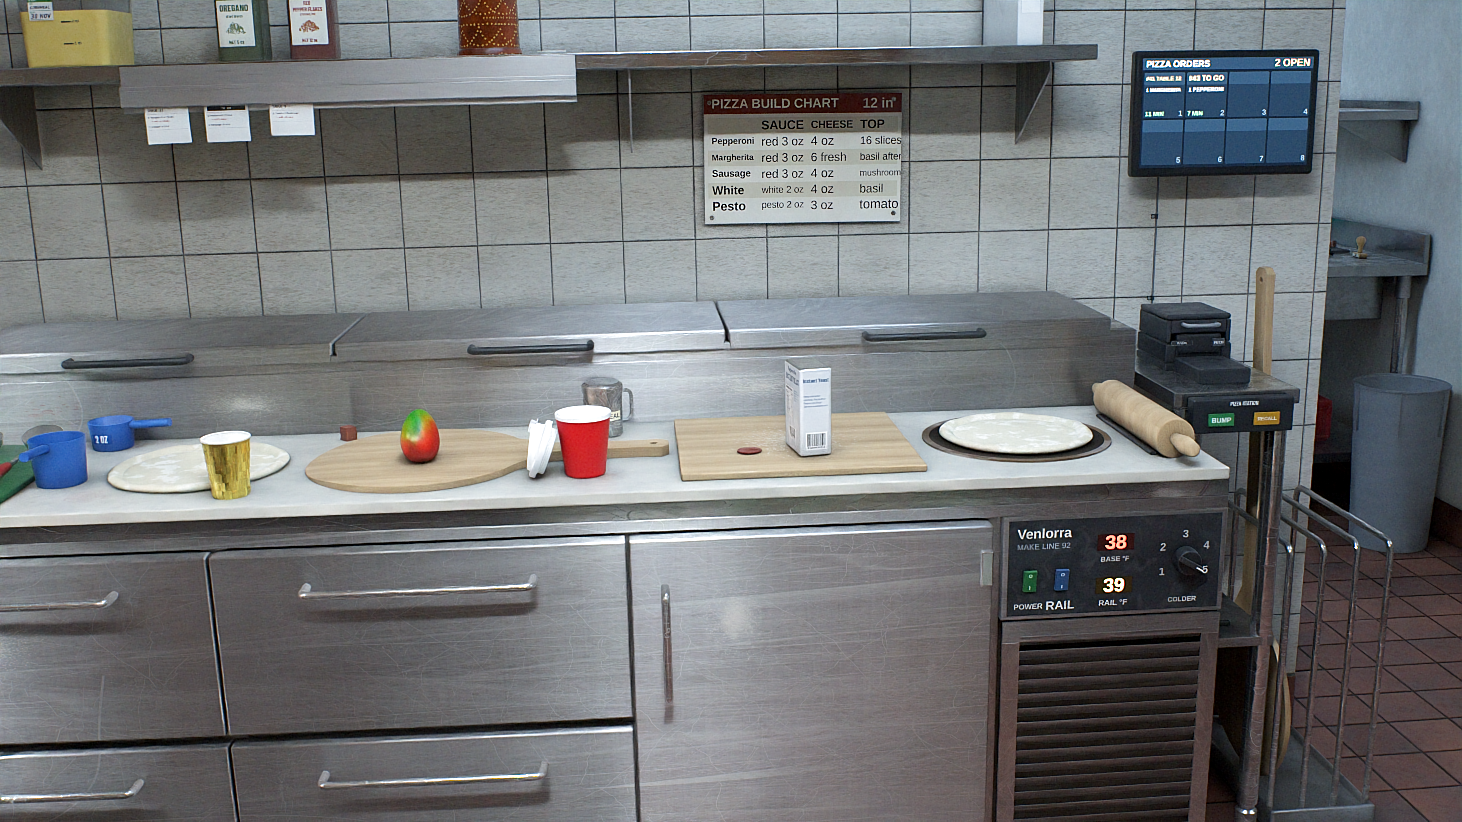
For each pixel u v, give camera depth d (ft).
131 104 8.224
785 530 7.227
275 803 7.301
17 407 8.290
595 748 7.357
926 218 9.744
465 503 7.034
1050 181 9.751
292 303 9.566
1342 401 17.239
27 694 7.067
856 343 8.542
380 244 9.517
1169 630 7.534
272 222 9.430
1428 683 11.517
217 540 7.054
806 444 7.478
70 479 7.356
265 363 8.311
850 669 7.357
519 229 9.562
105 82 8.384
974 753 7.523
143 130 9.231
